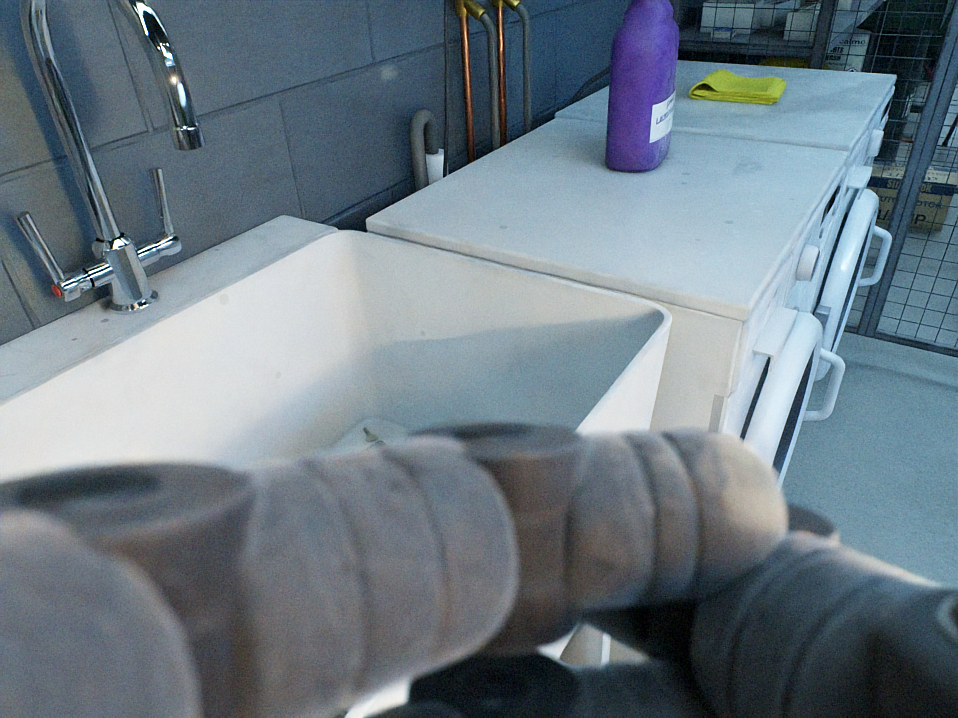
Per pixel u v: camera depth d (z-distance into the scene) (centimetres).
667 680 8.5
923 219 285.0
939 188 276.7
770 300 83.8
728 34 198.1
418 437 7.9
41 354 70.9
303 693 5.3
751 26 184.6
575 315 79.6
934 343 198.4
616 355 79.0
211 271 85.5
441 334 93.0
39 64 64.0
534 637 7.2
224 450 86.8
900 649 5.6
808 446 180.1
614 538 7.3
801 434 184.2
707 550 7.6
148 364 75.4
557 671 8.6
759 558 7.8
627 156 109.5
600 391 82.5
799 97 145.2
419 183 117.2
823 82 154.9
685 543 7.5
